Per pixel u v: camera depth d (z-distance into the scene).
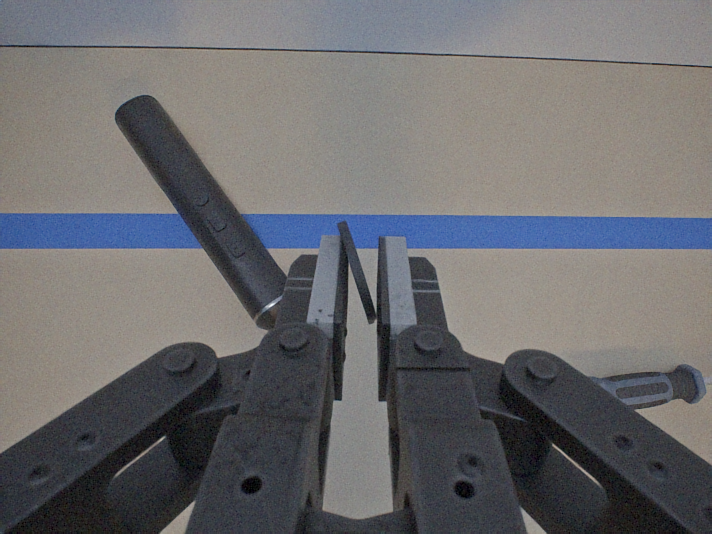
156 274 0.379
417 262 0.115
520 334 0.389
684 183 0.446
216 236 0.347
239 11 0.407
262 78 0.441
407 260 0.108
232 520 0.051
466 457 0.058
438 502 0.053
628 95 0.471
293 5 0.404
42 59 0.429
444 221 0.413
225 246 0.345
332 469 0.347
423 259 0.116
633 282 0.411
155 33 0.426
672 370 0.391
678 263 0.420
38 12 0.397
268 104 0.434
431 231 0.409
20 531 0.056
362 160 0.424
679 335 0.400
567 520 0.077
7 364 0.350
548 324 0.393
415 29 0.434
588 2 0.410
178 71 0.436
